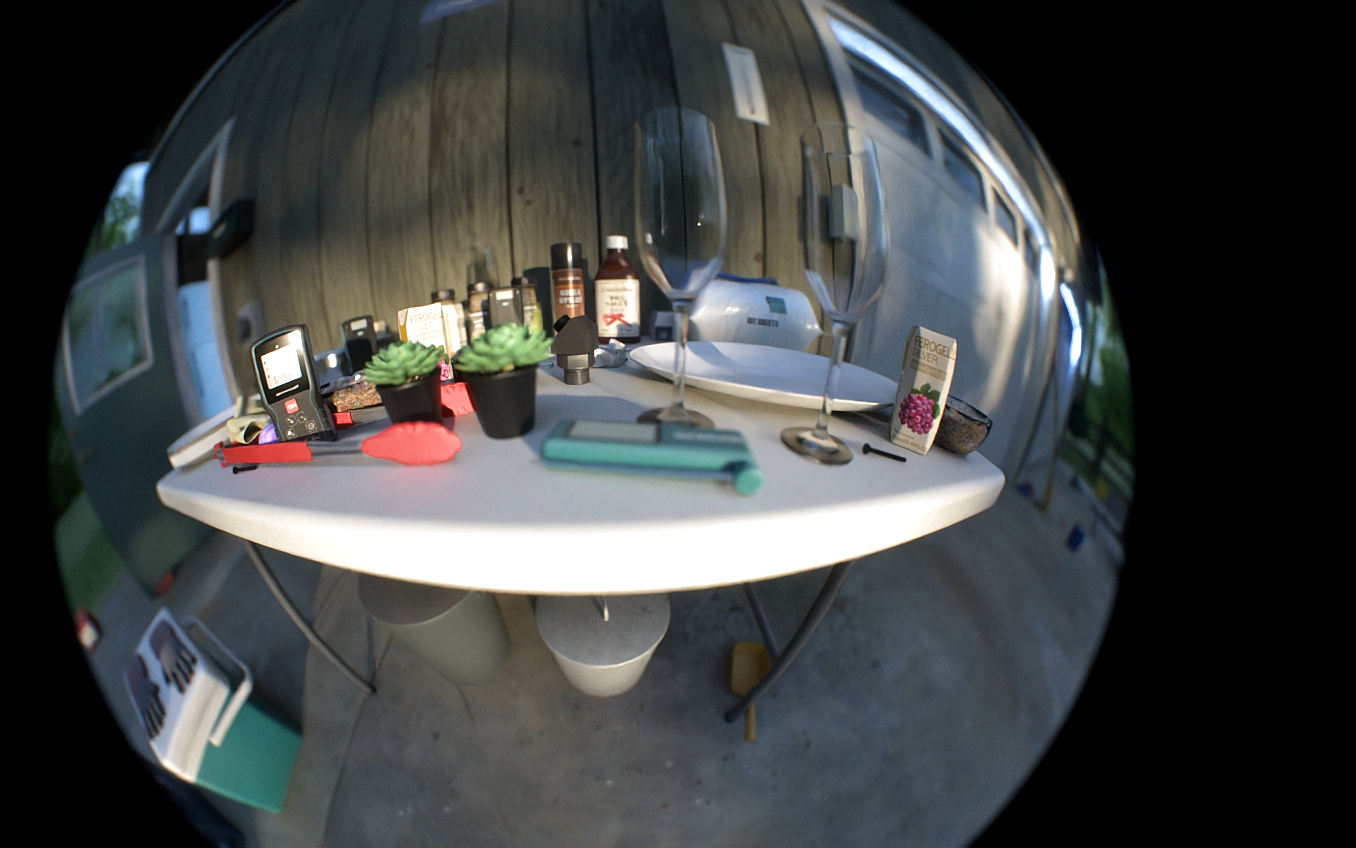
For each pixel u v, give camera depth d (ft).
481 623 1.881
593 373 1.181
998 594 1.353
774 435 0.660
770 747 1.393
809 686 1.759
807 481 0.489
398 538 0.431
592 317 2.226
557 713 1.902
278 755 0.743
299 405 0.599
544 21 0.766
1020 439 2.564
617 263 1.572
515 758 1.532
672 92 1.232
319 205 1.530
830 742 1.231
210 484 0.528
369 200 1.620
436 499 0.495
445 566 0.447
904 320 2.310
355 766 1.122
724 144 1.453
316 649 2.022
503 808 1.141
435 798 1.105
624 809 1.164
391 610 1.497
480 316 1.678
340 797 0.796
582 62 1.089
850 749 1.090
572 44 0.963
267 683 1.413
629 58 1.051
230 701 0.619
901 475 0.468
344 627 2.365
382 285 2.028
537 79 1.183
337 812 0.652
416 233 1.839
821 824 0.620
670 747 1.584
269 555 3.047
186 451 0.569
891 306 2.265
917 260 1.893
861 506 0.413
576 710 1.927
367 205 1.664
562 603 1.926
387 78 0.913
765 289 1.353
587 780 1.392
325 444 0.572
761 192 1.662
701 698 1.922
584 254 1.990
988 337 2.033
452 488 0.524
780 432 0.673
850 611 2.293
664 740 1.644
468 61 0.987
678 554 0.421
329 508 0.464
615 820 1.087
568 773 1.444
